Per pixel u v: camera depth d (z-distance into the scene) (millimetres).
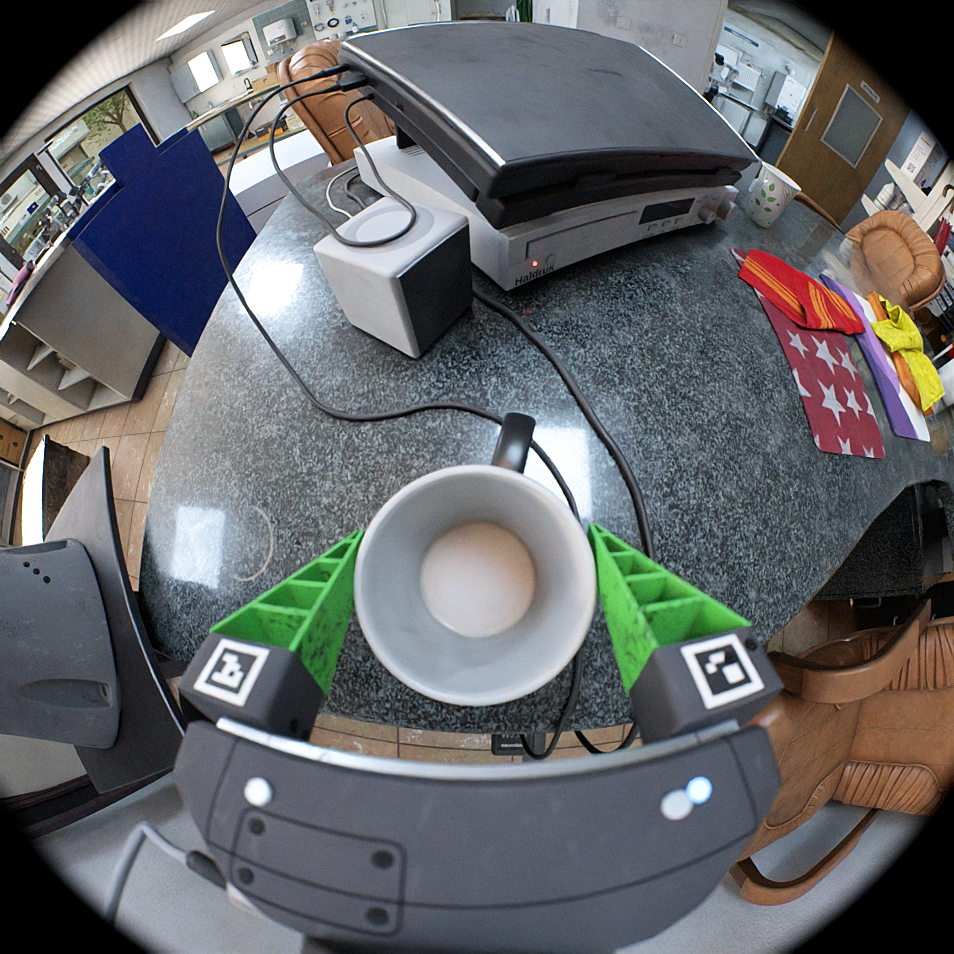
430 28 111
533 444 223
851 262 334
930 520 285
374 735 773
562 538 133
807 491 205
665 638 88
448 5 1036
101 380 882
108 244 369
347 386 248
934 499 323
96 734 109
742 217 330
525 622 176
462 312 255
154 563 212
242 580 208
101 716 120
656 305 262
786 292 272
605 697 177
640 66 148
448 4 1022
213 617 199
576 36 134
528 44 127
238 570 210
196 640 194
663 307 262
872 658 221
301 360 259
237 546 215
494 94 126
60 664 100
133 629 167
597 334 253
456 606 193
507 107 128
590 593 113
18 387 646
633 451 223
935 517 267
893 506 424
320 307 276
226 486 229
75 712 95
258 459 234
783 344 248
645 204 226
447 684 112
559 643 116
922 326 473
